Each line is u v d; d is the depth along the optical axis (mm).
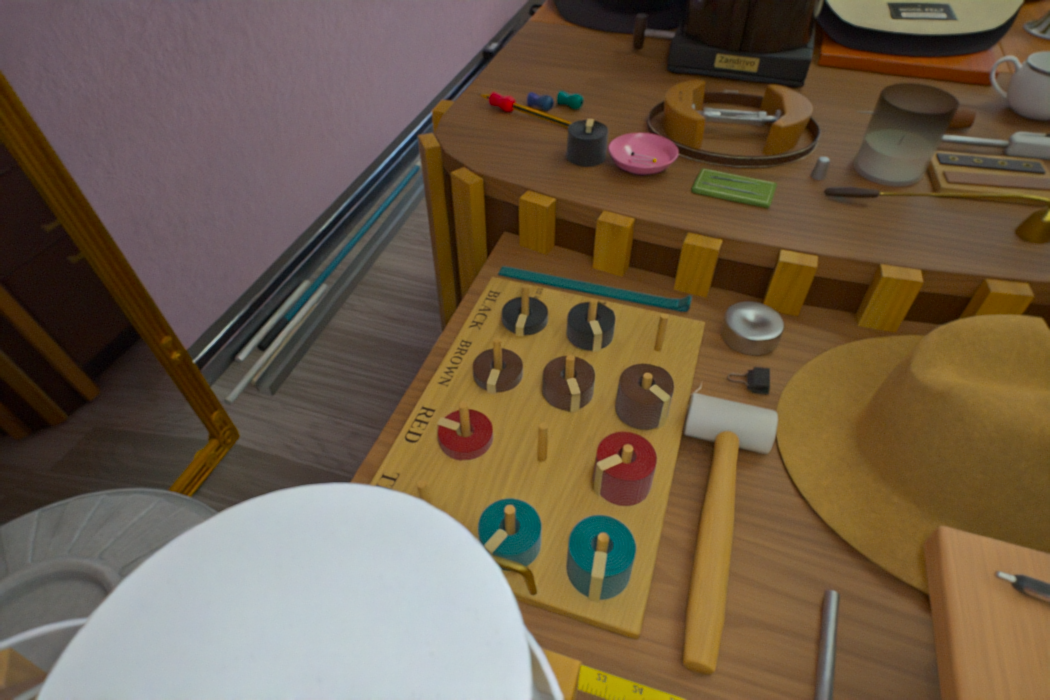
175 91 1540
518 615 190
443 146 861
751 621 497
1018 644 359
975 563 391
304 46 1940
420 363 1861
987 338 535
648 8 1182
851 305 733
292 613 190
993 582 383
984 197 767
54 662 779
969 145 859
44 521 909
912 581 510
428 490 521
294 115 1964
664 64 1044
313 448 1654
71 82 1306
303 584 196
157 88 1494
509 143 867
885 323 713
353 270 2145
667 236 749
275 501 216
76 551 858
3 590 820
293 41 1889
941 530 407
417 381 666
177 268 1664
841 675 471
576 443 597
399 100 2541
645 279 781
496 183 812
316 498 216
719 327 723
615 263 776
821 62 1032
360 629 187
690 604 486
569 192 784
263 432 1690
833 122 906
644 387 599
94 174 1392
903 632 493
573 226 795
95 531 885
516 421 614
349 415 1729
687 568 526
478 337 694
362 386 1800
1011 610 372
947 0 1040
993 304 672
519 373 640
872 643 487
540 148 858
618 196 778
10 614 819
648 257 778
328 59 2061
